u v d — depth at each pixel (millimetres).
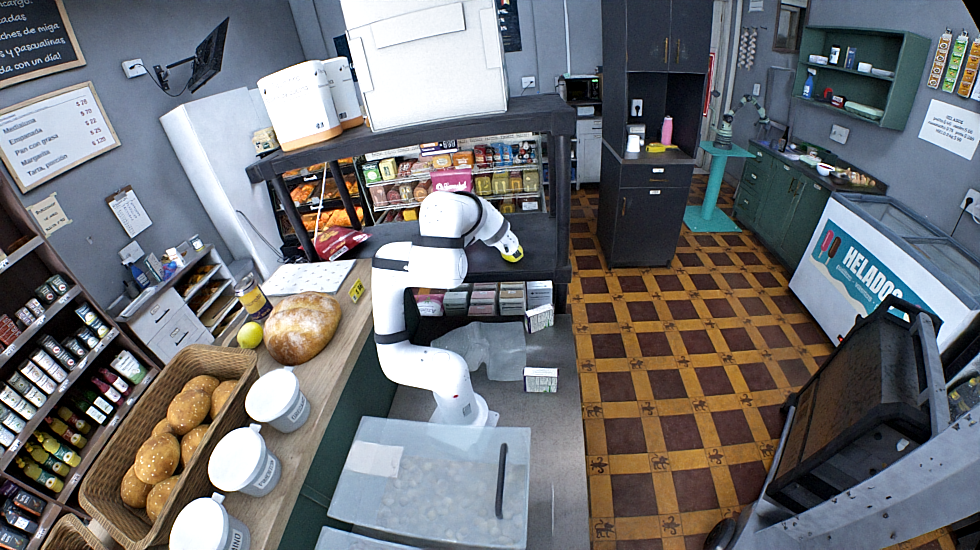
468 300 1358
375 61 641
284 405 460
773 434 1209
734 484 1098
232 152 2195
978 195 664
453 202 496
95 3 1029
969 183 717
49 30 817
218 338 709
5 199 763
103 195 1415
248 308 723
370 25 587
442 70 645
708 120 3498
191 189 2130
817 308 1578
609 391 1631
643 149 1975
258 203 2531
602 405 1575
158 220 1854
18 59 706
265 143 2331
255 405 464
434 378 548
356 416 654
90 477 339
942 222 923
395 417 782
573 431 686
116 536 266
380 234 1256
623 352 1815
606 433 1450
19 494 660
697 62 1390
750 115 2768
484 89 664
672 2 1219
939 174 897
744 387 1452
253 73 2629
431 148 2082
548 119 652
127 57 1381
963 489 254
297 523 428
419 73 654
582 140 3307
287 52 3063
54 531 246
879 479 464
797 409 1110
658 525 1064
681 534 1010
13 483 680
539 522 542
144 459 374
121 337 1388
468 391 598
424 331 1017
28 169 916
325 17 3074
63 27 891
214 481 355
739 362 1579
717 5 2601
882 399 549
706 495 1102
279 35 2882
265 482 399
